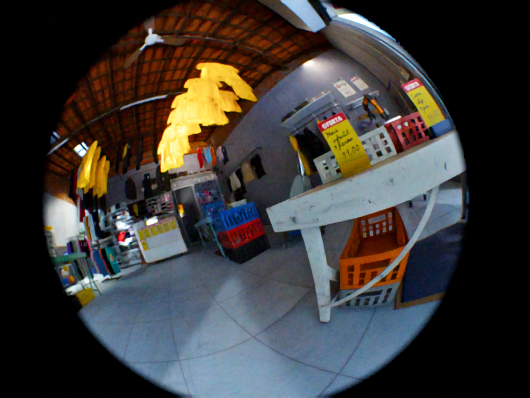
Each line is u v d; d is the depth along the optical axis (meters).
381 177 0.107
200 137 4.829
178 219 3.873
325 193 0.193
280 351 0.157
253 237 1.551
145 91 0.934
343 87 1.007
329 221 0.197
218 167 4.906
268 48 0.892
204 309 0.569
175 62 0.661
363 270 0.231
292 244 1.444
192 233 5.147
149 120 2.022
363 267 0.313
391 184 0.094
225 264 1.498
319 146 1.718
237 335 0.307
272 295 0.637
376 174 0.114
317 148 1.617
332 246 0.936
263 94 2.362
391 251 0.152
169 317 0.388
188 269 1.561
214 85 0.942
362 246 0.454
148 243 2.210
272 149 2.755
